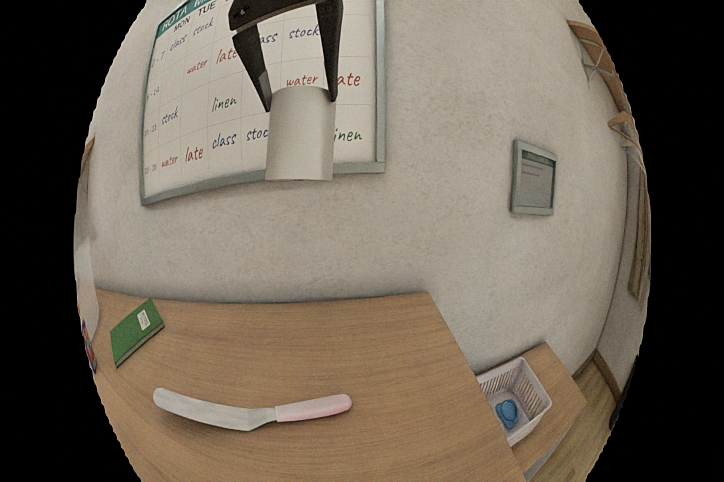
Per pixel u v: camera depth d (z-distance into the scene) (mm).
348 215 496
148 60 268
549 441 374
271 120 237
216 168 418
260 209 466
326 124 244
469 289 593
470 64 430
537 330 718
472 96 453
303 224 488
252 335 419
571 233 618
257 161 431
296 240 495
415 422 283
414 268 550
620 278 848
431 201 511
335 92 234
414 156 479
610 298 951
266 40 360
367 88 421
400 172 485
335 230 501
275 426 269
